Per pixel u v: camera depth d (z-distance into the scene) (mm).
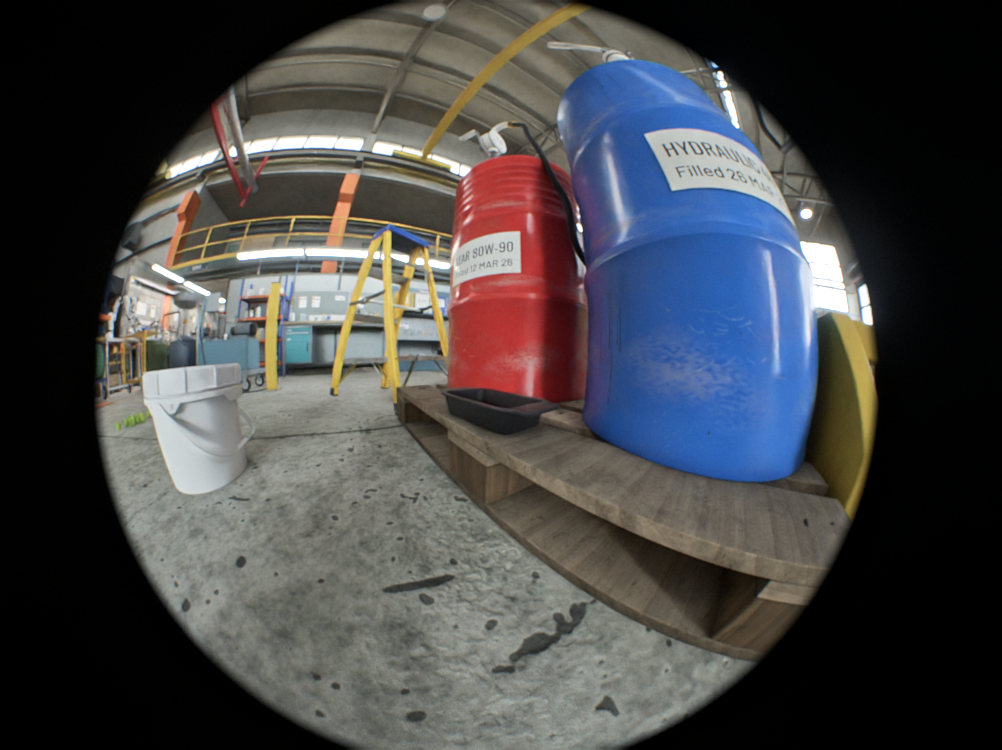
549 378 599
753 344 115
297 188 3447
